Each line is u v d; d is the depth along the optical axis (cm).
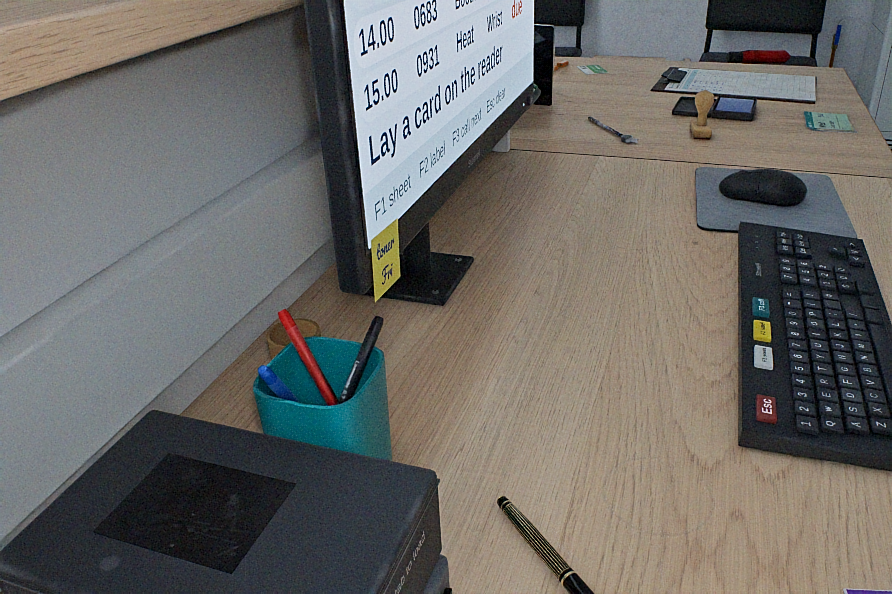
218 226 60.3
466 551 49.2
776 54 275.4
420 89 58.0
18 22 32.4
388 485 37.1
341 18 44.4
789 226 90.9
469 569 47.9
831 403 57.6
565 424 60.3
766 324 67.7
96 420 49.8
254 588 31.8
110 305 49.8
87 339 48.2
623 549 48.8
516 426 60.4
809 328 67.2
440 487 54.6
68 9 35.4
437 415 62.1
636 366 67.0
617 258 86.1
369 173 51.0
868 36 285.2
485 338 72.2
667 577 46.6
